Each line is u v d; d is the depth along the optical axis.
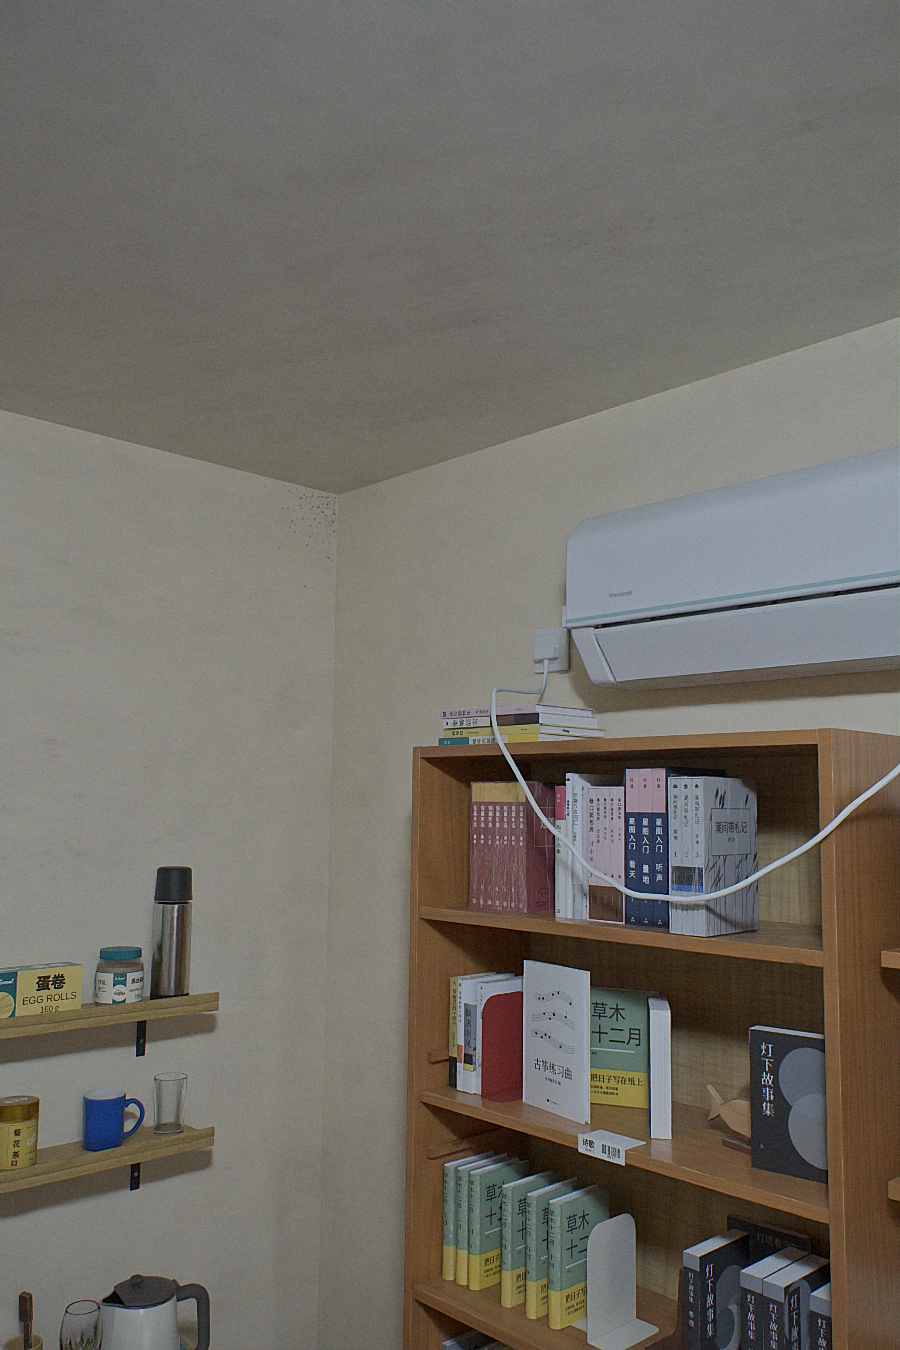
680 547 1.709
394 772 2.462
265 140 1.263
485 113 1.208
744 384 1.884
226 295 1.649
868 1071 1.396
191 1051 2.324
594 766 2.040
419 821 1.945
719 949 1.489
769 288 1.605
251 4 1.048
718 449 1.911
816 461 1.773
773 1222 1.706
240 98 1.188
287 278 1.593
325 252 1.517
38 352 1.868
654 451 2.012
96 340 1.816
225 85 1.167
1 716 2.101
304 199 1.385
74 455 2.241
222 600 2.457
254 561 2.523
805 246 1.484
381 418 2.165
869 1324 1.352
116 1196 2.188
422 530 2.464
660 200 1.377
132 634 2.300
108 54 1.121
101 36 1.095
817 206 1.386
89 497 2.257
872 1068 1.404
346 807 2.576
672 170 1.312
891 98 1.174
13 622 2.130
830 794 1.388
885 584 1.475
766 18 1.058
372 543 2.591
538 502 2.212
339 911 2.562
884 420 1.695
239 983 2.416
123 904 2.243
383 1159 2.378
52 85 1.171
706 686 1.887
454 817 2.004
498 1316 1.751
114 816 2.244
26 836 2.117
